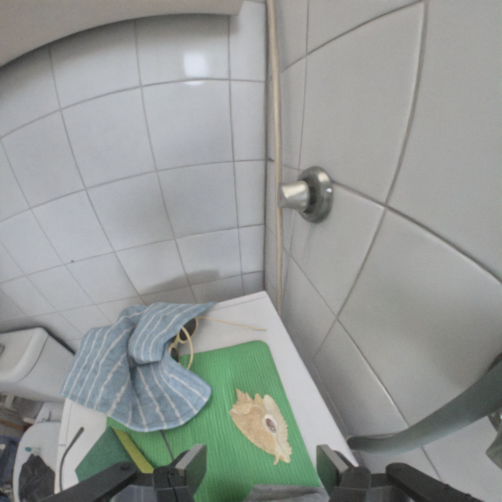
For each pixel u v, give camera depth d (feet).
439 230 0.276
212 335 0.876
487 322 0.195
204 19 0.471
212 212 1.221
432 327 0.316
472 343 0.222
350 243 0.561
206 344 0.834
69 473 0.283
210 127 0.875
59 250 0.941
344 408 0.716
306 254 0.874
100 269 1.164
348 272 0.598
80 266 1.080
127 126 0.714
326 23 0.299
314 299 0.881
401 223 0.364
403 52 0.190
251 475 0.407
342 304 0.664
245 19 0.513
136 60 0.515
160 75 0.609
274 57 0.543
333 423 0.550
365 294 0.534
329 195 0.585
